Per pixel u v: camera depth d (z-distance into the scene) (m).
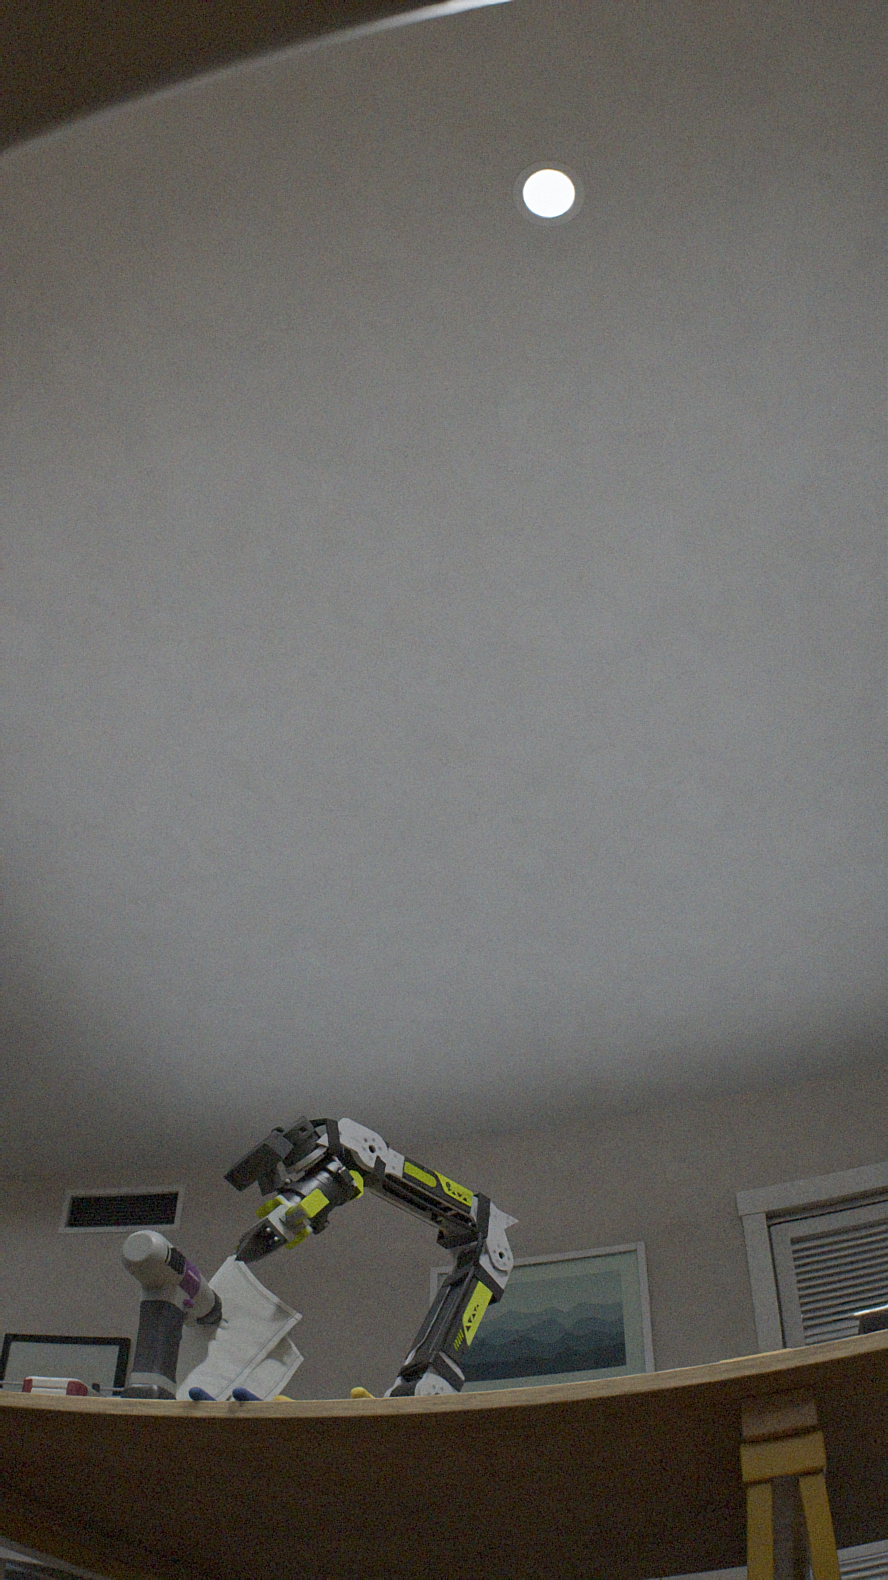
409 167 1.820
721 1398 0.837
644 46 1.660
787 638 2.427
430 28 1.657
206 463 2.199
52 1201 3.938
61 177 1.821
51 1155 3.942
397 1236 3.510
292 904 2.995
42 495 2.243
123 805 2.786
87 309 1.989
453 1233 1.519
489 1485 1.034
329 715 2.593
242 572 2.358
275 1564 1.476
